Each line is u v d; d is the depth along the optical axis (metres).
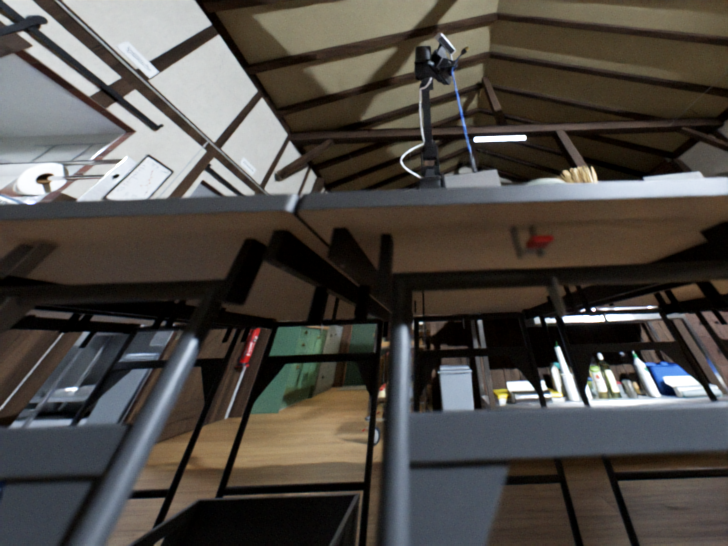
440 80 0.739
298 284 0.640
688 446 0.231
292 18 3.390
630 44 4.397
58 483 0.227
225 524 0.780
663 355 2.263
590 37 4.575
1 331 0.318
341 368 5.156
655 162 5.854
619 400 1.765
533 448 0.232
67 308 0.626
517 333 2.442
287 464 1.677
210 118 2.857
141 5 2.190
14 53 1.553
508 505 1.171
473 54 5.445
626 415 0.245
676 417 0.244
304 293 0.744
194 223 0.323
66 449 0.238
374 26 3.995
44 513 0.216
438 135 4.528
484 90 5.792
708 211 0.340
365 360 1.157
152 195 2.210
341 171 6.075
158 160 2.271
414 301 0.921
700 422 0.241
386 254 0.349
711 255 0.441
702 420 0.242
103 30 1.921
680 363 1.127
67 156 2.670
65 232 0.333
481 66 5.833
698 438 0.234
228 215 0.307
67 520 0.213
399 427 0.240
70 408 3.571
